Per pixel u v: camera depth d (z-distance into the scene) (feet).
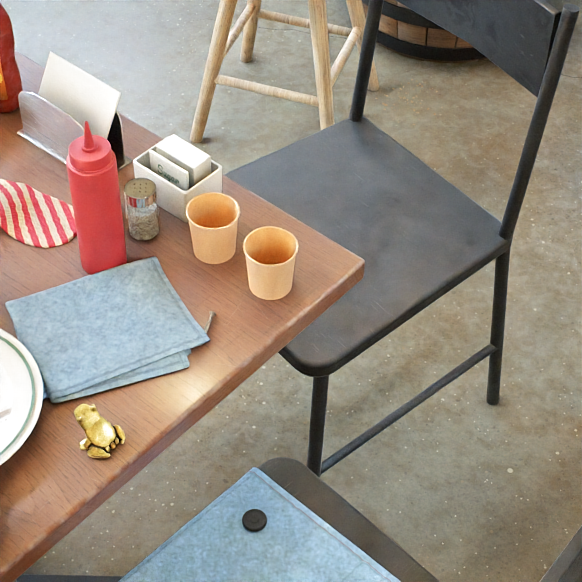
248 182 6.676
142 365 4.523
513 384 7.699
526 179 6.172
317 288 4.826
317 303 4.790
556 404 7.601
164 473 7.224
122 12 10.211
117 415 4.407
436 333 7.964
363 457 7.320
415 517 7.053
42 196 5.128
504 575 6.813
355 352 5.959
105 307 4.706
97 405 4.435
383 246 6.374
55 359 4.533
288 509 5.316
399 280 6.219
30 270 4.865
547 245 8.504
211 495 7.129
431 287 6.191
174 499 7.107
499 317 6.919
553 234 8.576
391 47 9.856
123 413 4.414
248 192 5.178
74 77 5.187
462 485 7.200
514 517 7.061
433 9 6.317
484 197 8.810
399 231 6.447
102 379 4.478
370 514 7.061
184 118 9.328
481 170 8.998
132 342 4.594
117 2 10.304
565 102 9.531
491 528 7.011
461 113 9.420
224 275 4.864
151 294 4.753
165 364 4.542
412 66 9.792
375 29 6.634
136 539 6.929
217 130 9.242
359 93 6.896
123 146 5.244
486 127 9.317
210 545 5.193
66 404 4.436
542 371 7.771
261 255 4.834
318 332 5.986
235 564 5.135
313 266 4.903
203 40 9.973
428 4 6.324
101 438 4.277
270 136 9.206
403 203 6.586
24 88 5.610
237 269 4.886
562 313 8.094
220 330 4.677
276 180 6.690
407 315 6.115
